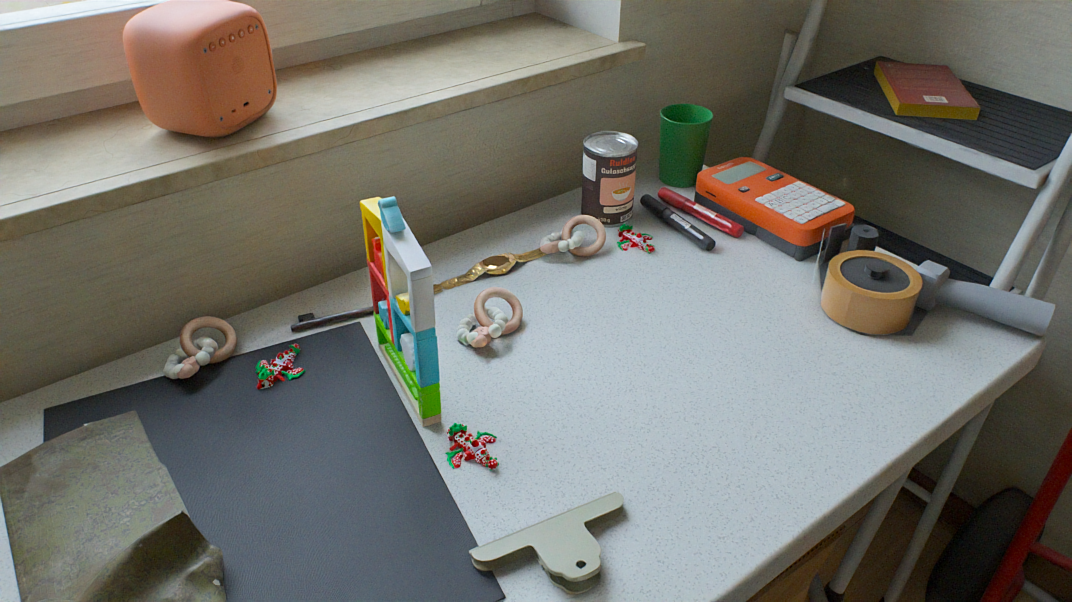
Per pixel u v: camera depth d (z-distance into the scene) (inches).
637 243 41.37
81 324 34.68
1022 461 56.50
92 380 33.22
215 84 33.81
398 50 45.36
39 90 35.94
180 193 34.69
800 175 63.39
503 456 29.57
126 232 34.04
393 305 30.00
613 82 47.50
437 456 29.60
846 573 48.78
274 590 24.92
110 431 30.49
